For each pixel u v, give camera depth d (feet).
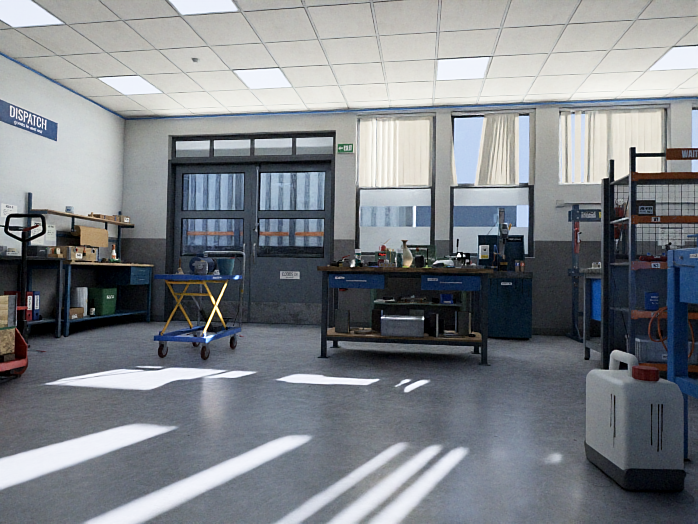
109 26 15.427
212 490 5.680
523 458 6.838
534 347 17.509
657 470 5.803
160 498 5.459
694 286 6.379
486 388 11.035
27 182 18.644
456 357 15.112
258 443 7.259
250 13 14.508
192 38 16.136
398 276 16.429
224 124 23.806
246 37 16.000
